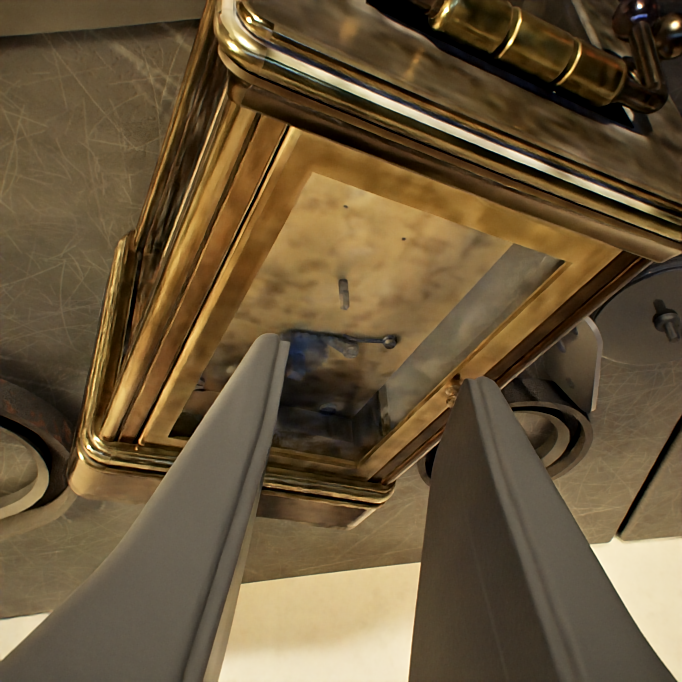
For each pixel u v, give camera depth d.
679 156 0.104
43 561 0.320
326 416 0.172
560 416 0.264
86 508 0.290
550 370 0.224
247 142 0.087
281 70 0.074
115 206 0.180
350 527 0.181
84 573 0.333
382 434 0.178
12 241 0.185
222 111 0.085
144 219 0.167
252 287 0.133
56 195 0.176
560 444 0.277
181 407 0.134
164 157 0.153
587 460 0.304
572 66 0.090
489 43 0.087
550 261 0.211
